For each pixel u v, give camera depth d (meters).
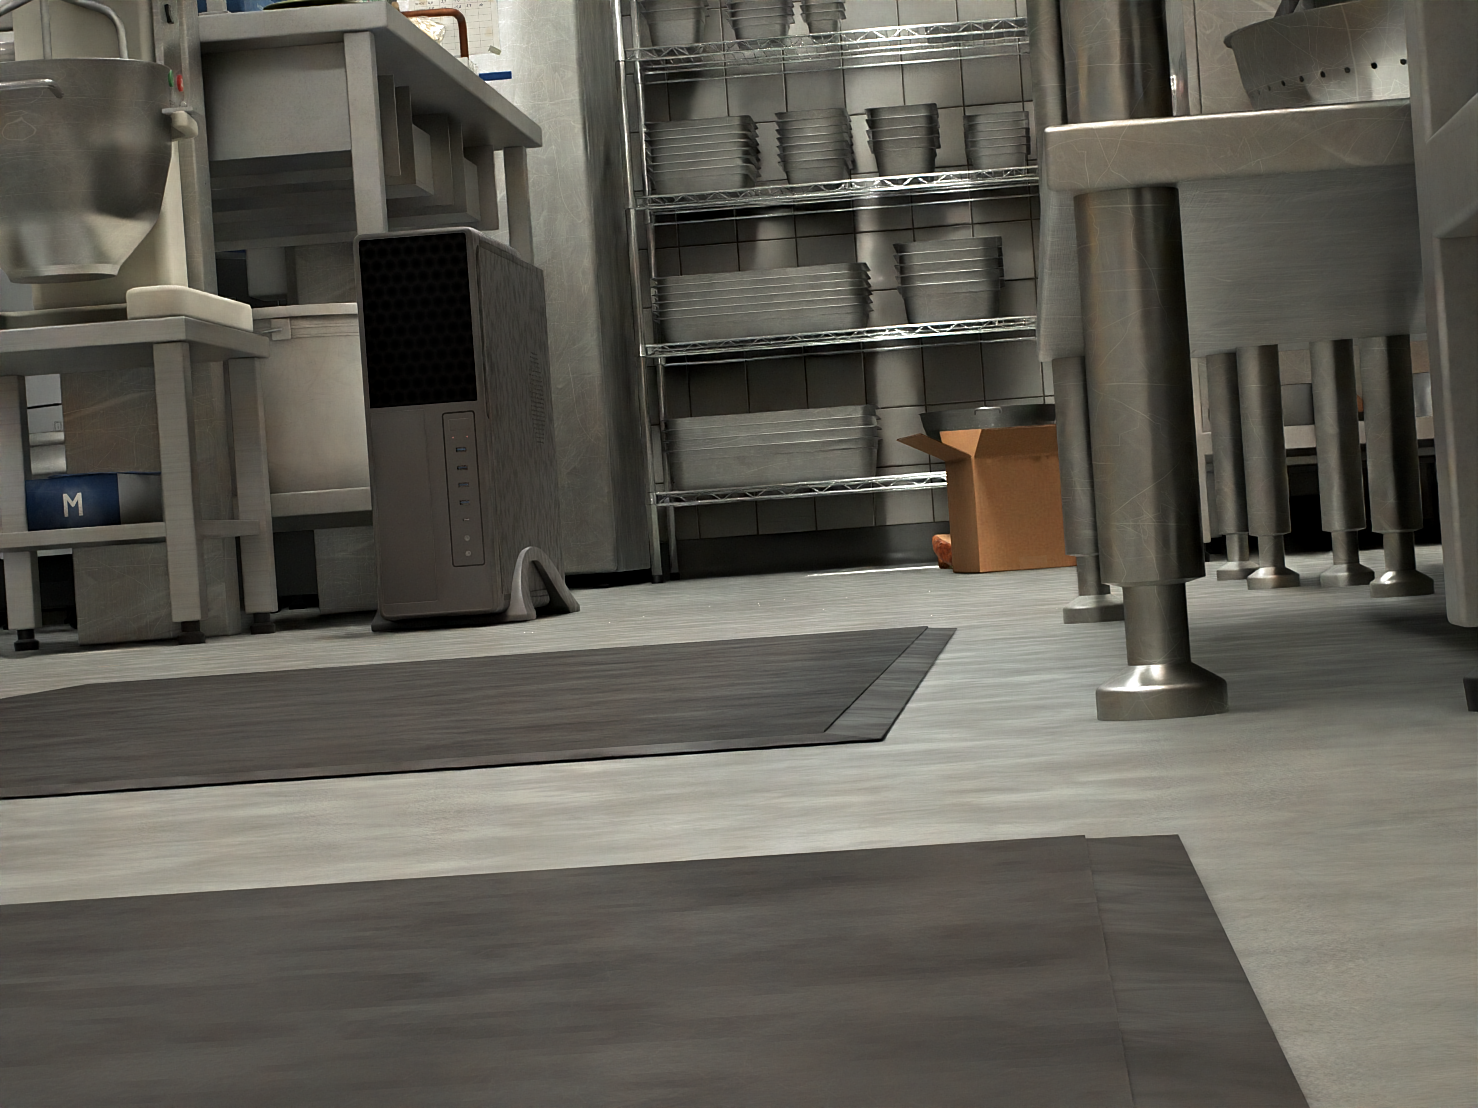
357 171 5.414
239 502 5.245
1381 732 1.226
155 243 5.152
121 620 5.332
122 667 3.664
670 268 9.541
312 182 6.071
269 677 2.715
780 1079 0.500
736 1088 0.493
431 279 4.557
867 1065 0.507
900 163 9.099
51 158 4.820
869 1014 0.562
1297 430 5.747
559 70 8.741
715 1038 0.542
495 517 4.582
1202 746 1.219
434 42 5.827
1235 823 0.910
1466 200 1.188
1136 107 1.405
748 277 9.121
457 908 0.779
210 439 5.321
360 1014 0.603
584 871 0.849
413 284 4.559
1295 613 2.659
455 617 4.632
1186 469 1.410
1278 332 2.646
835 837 0.954
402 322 4.560
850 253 9.506
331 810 1.208
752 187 9.305
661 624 3.900
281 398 5.482
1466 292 1.291
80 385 5.335
